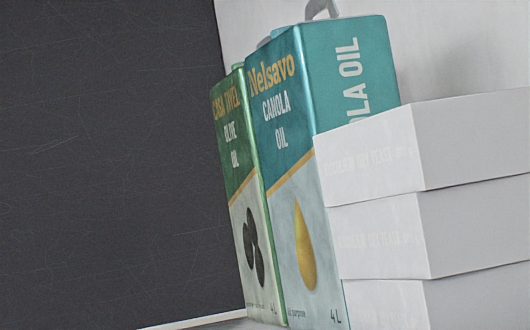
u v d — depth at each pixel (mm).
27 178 1926
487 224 731
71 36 1969
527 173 745
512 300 735
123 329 1943
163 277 1970
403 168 736
